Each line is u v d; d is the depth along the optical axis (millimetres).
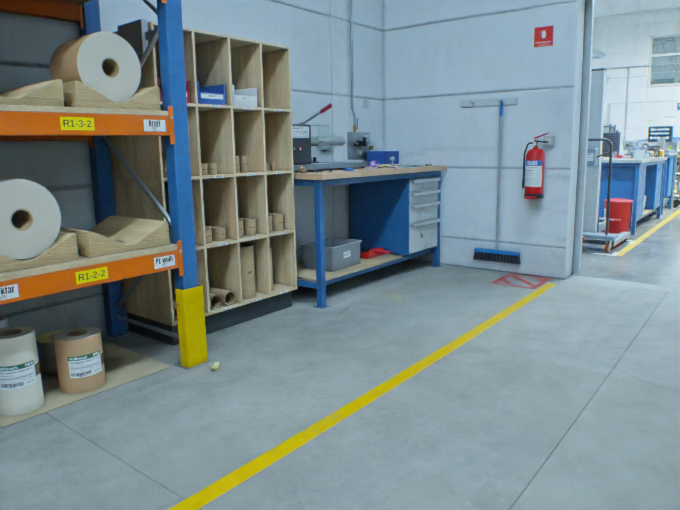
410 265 5072
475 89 4648
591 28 4222
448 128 4857
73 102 2229
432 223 4854
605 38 13714
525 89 4394
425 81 4919
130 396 2421
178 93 2538
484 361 2766
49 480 1786
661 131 9068
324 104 4557
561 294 3991
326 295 4076
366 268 4221
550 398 2340
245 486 1757
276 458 1918
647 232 6776
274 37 4040
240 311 3434
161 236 2601
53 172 2891
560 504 1633
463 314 3556
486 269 4853
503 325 3321
